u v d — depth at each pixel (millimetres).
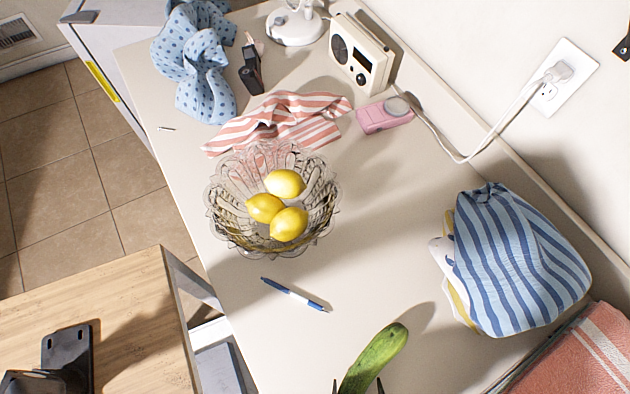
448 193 704
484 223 583
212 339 1251
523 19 513
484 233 574
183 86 740
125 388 490
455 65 675
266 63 866
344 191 697
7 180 1699
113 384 492
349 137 763
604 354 486
